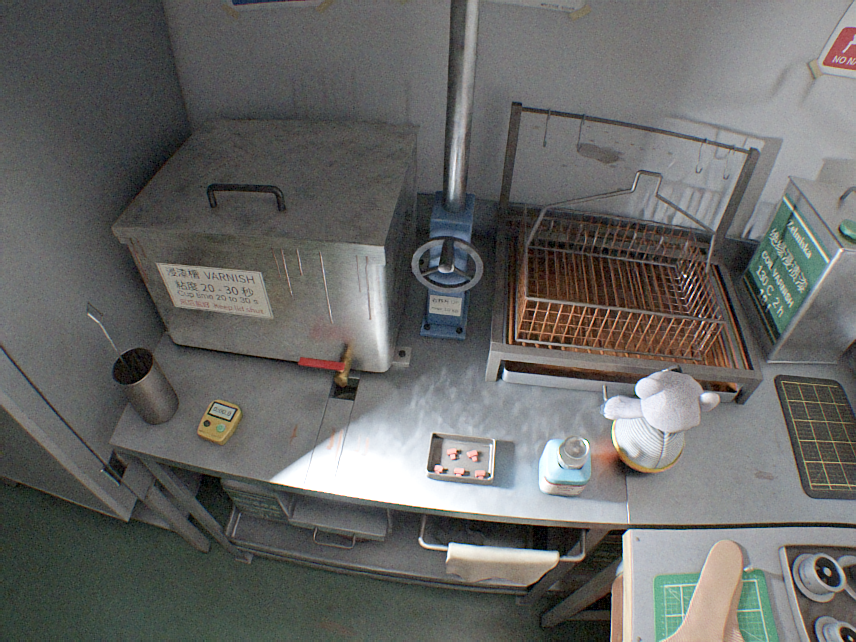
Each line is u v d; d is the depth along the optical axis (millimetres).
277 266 772
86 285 823
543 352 884
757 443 844
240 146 906
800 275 858
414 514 1413
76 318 803
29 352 684
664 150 1001
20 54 568
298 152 884
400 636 1301
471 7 595
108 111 796
